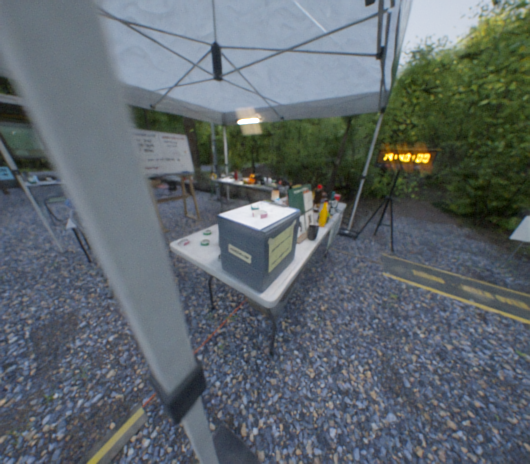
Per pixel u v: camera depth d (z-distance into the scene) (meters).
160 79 2.277
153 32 1.746
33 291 1.522
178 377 0.170
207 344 1.150
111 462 0.708
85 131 0.074
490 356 1.148
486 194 3.186
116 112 0.081
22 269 1.777
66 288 1.562
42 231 2.585
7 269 1.777
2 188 4.353
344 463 0.726
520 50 4.176
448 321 1.387
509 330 1.340
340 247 2.470
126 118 0.085
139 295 0.114
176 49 1.984
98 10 0.069
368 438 0.791
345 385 0.973
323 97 2.449
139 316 0.118
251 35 1.900
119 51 1.794
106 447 0.731
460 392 0.962
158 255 0.118
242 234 0.614
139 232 0.104
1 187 4.337
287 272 0.784
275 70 2.214
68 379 0.952
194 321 1.306
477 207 3.443
